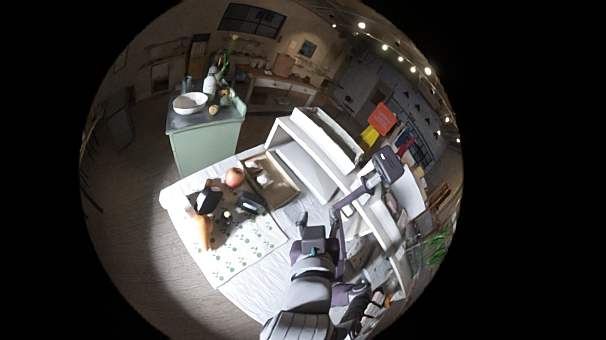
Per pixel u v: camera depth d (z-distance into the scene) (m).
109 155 0.743
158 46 0.852
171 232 0.852
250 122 2.010
